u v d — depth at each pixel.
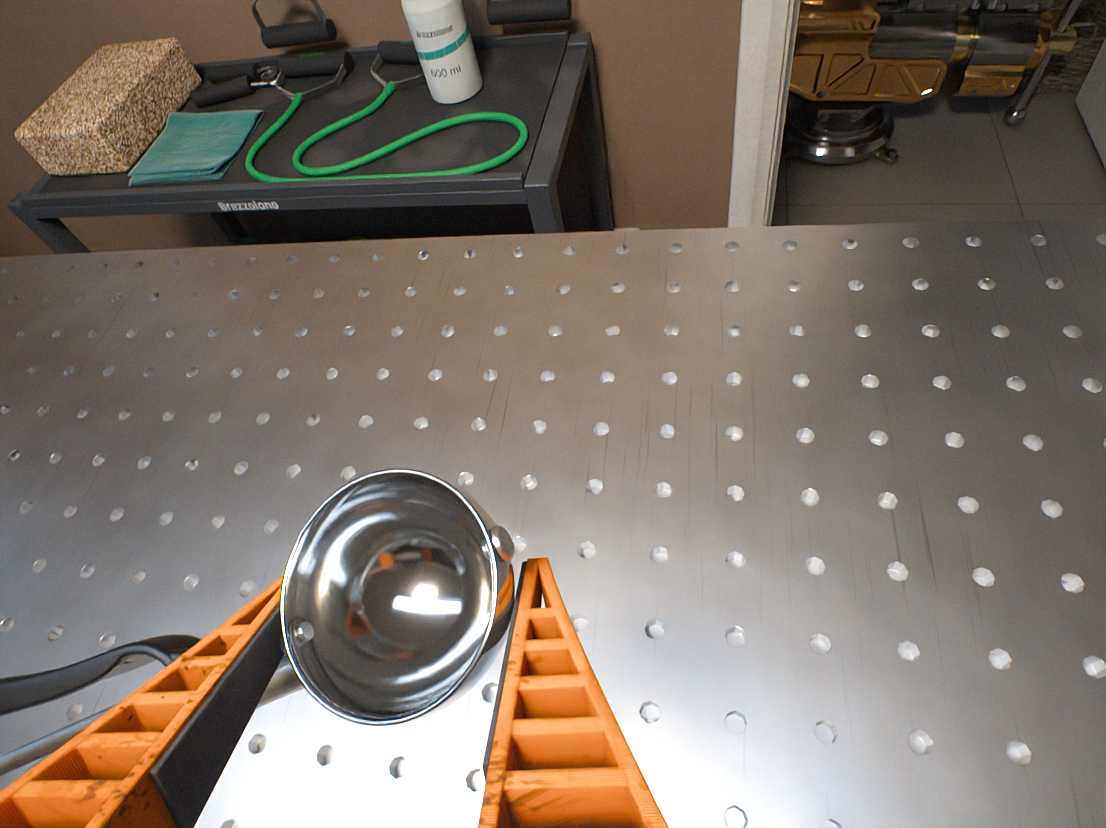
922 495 0.436
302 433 0.557
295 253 0.696
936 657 0.381
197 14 0.993
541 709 0.095
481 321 0.594
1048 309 0.499
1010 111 1.862
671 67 0.937
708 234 0.606
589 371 0.541
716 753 0.374
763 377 0.509
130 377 0.634
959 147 1.879
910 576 0.409
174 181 0.864
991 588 0.396
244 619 0.120
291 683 0.131
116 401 0.619
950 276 0.532
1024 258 0.530
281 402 0.581
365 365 0.588
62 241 0.965
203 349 0.638
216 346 0.637
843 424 0.475
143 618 0.485
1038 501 0.420
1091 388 0.467
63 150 0.881
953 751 0.354
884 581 0.410
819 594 0.413
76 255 0.770
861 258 0.559
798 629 0.403
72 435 0.604
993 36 1.647
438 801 0.384
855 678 0.383
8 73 1.145
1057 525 0.410
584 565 0.450
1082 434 0.440
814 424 0.479
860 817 0.345
